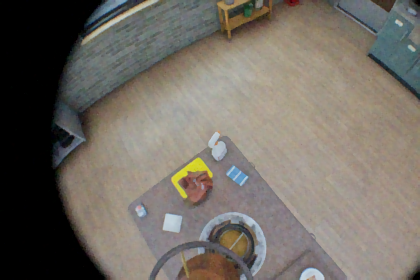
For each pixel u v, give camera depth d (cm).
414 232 168.5
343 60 256.9
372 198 182.7
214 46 258.7
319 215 175.3
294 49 261.1
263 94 228.3
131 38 195.3
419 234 167.5
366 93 235.2
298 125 212.9
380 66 256.7
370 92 236.2
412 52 203.6
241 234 110.5
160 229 102.3
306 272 90.4
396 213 176.6
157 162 190.4
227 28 248.6
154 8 187.7
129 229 163.0
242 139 203.8
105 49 182.2
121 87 227.2
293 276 95.0
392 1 232.8
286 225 106.0
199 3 220.1
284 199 180.4
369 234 168.6
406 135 213.0
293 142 204.4
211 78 235.6
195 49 255.6
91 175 181.0
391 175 192.7
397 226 171.4
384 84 243.2
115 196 174.3
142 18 187.0
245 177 114.3
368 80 244.3
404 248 162.5
